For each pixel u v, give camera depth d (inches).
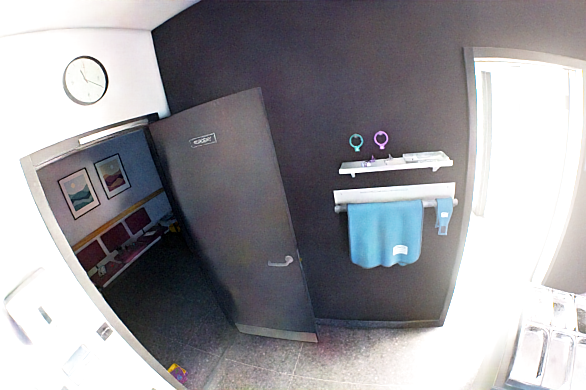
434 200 47.52
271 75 49.22
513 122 61.63
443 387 47.91
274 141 56.22
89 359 28.91
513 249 66.50
